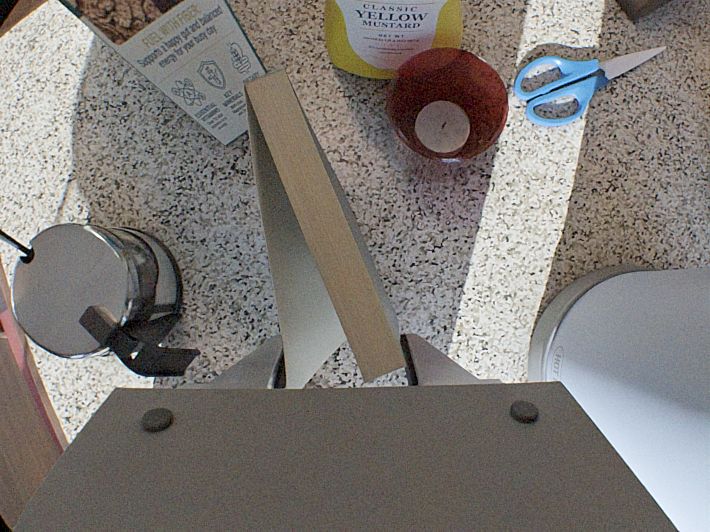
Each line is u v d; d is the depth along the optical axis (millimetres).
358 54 266
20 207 285
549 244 296
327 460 71
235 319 287
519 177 298
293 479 66
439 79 299
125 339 225
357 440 76
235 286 288
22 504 972
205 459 68
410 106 297
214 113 247
